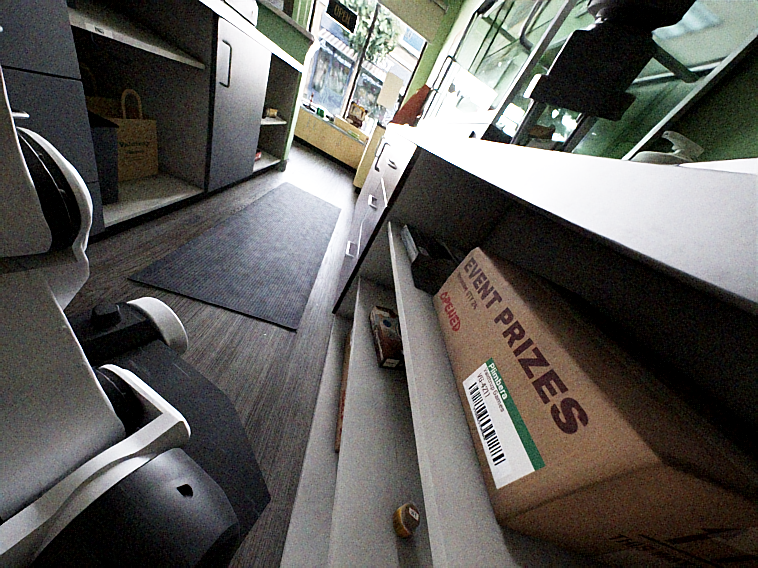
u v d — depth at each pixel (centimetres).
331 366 89.6
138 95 111.3
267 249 147.0
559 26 43.7
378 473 47.3
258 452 71.8
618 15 29.5
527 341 28.3
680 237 11.9
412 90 419.1
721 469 19.6
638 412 20.8
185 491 36.9
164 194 124.6
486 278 39.6
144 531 32.1
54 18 63.7
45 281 33.2
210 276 112.0
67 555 30.3
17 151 24.4
